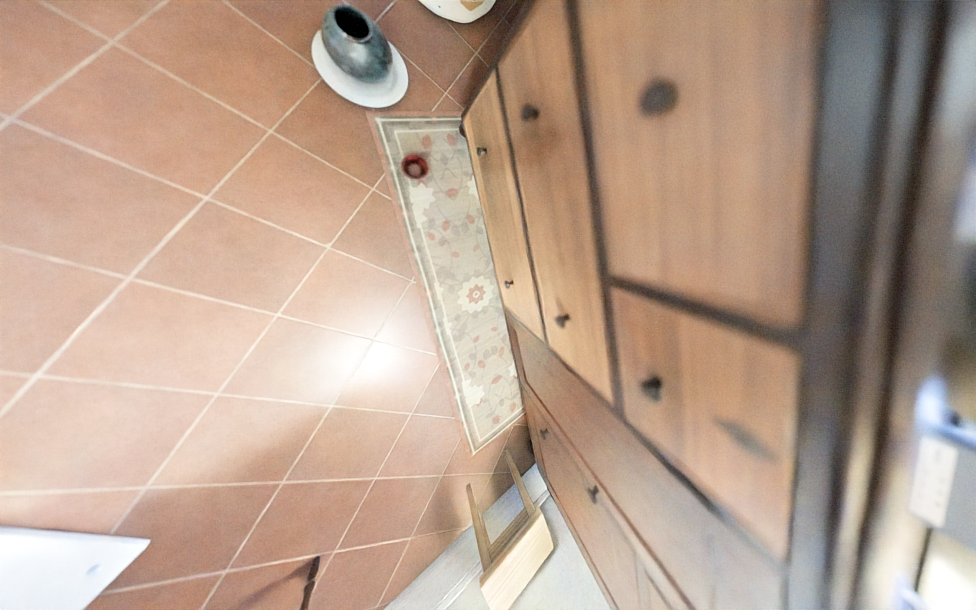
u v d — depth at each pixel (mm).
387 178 752
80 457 488
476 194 918
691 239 233
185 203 540
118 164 489
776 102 161
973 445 306
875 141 126
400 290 799
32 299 449
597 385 451
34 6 431
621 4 235
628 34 236
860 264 141
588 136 315
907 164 118
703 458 284
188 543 578
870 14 124
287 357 653
